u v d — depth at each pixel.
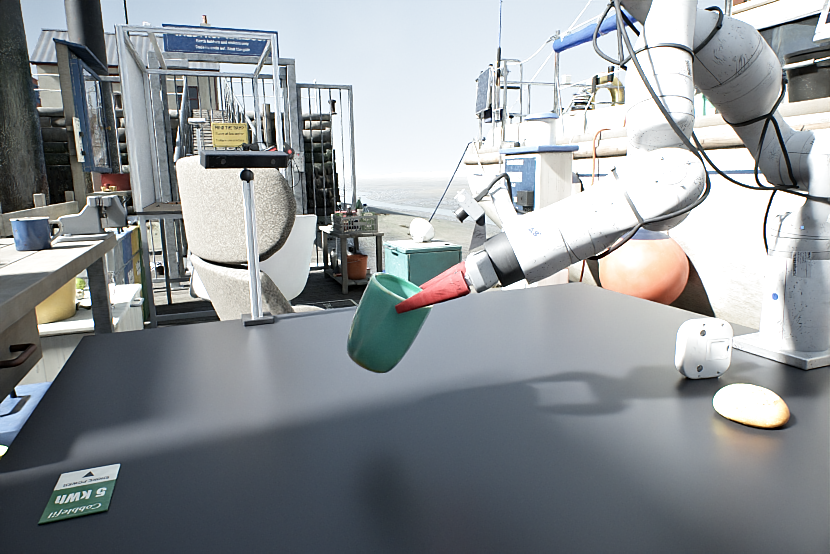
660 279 2.072
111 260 2.651
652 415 0.662
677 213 0.539
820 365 0.807
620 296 1.284
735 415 0.631
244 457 0.582
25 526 0.473
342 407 0.702
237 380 0.802
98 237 1.585
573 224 0.568
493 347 0.930
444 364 0.852
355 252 5.278
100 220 1.630
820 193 0.780
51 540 0.454
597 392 0.734
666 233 2.277
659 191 0.540
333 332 1.037
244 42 5.028
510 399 0.717
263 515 0.482
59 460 0.583
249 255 1.088
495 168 3.958
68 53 3.819
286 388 0.768
